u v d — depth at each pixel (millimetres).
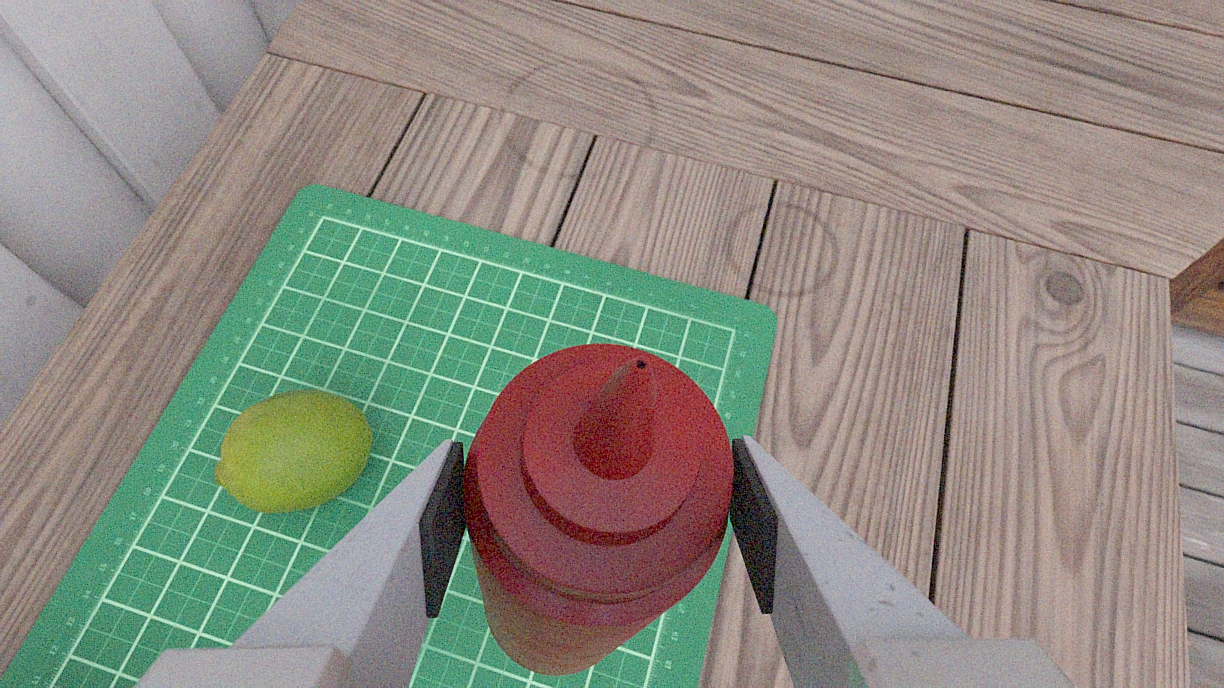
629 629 154
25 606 358
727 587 368
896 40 541
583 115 504
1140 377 424
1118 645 360
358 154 485
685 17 548
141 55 652
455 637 352
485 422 141
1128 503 391
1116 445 405
